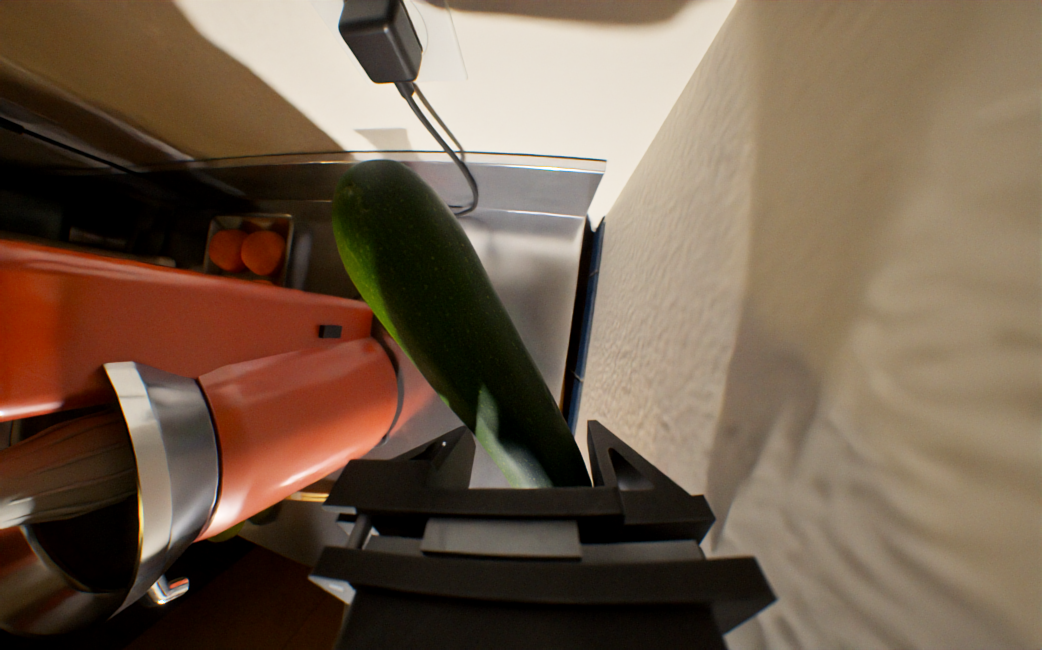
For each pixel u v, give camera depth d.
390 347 0.368
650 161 0.200
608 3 0.112
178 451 0.126
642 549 0.057
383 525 0.074
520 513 0.063
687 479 0.107
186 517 0.128
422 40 0.143
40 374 0.094
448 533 0.063
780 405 0.070
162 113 0.218
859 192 0.053
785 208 0.075
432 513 0.067
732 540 0.077
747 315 0.088
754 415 0.078
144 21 0.136
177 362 0.145
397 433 0.365
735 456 0.083
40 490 0.109
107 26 0.141
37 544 0.141
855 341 0.052
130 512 0.144
